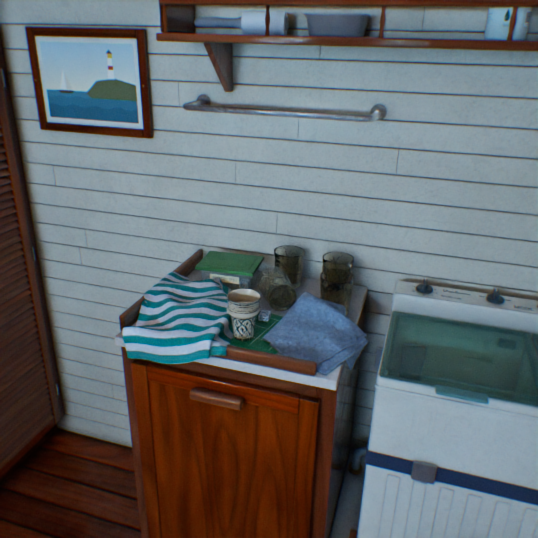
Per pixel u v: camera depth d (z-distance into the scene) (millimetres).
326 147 1399
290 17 1304
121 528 1750
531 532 1152
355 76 1310
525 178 1280
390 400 1136
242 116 1437
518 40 1081
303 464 1207
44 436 2106
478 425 1094
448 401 1092
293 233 1523
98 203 1692
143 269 1737
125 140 1575
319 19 1150
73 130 1595
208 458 1301
